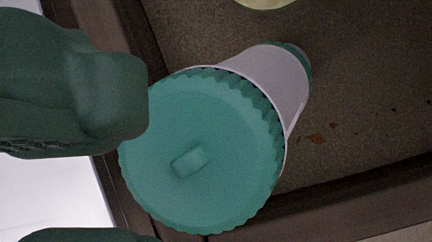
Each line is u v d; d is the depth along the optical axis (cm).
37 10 36.5
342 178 33.1
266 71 20.2
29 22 9.5
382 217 29.0
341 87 31.5
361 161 32.3
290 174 33.9
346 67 31.1
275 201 33.8
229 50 33.1
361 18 30.1
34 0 36.4
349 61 31.0
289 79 22.0
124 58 10.7
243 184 15.9
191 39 33.6
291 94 21.1
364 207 29.2
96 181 38.3
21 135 9.0
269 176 15.7
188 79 15.8
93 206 38.8
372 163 32.2
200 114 15.7
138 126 10.9
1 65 8.9
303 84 24.6
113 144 11.2
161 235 33.3
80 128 10.4
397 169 30.7
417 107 30.5
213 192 16.2
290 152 33.6
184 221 16.7
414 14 29.1
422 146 31.0
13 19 9.2
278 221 31.0
